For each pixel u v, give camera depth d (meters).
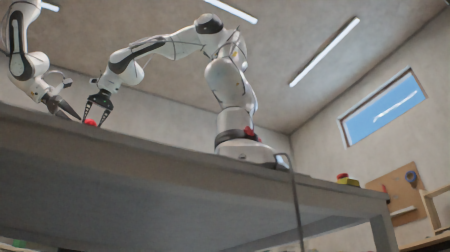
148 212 0.737
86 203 0.669
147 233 1.011
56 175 0.505
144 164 0.411
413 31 2.553
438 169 2.075
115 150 0.398
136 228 0.931
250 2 2.323
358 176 2.898
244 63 0.856
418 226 2.103
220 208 0.710
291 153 4.122
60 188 0.572
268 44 2.748
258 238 1.148
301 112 3.811
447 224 1.865
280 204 0.533
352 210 0.621
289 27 2.565
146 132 3.036
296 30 2.596
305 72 3.066
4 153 0.322
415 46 2.554
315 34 2.638
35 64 0.834
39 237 1.155
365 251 2.532
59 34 2.476
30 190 0.592
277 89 3.370
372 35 2.631
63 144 0.358
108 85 1.030
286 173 0.553
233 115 0.711
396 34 2.603
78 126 0.374
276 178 0.535
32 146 0.331
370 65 3.013
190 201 0.650
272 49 2.808
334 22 2.507
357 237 2.676
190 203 0.665
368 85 3.076
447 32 2.214
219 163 0.477
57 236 1.181
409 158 2.375
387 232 0.653
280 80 3.228
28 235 1.129
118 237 1.108
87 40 2.581
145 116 3.143
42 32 2.426
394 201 2.383
